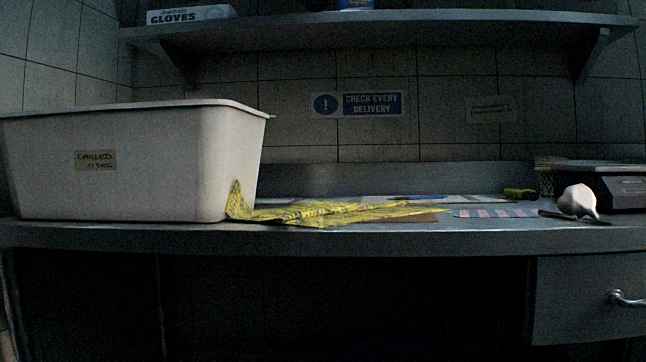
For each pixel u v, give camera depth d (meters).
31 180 0.793
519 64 1.328
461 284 1.364
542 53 1.319
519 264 0.733
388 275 1.388
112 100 1.346
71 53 1.140
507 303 0.805
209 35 1.204
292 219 0.763
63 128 0.773
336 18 1.117
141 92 1.461
